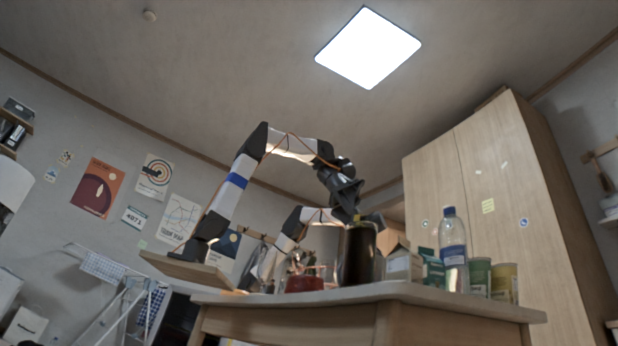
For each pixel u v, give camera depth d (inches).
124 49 107.32
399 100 72.32
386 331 10.52
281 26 77.29
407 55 61.83
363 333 11.96
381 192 93.67
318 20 71.61
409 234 55.74
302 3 71.15
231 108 103.02
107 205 108.04
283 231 40.14
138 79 113.82
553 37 39.84
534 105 47.12
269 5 75.49
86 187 111.15
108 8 99.20
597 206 21.63
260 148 33.56
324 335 14.49
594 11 31.04
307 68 80.88
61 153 118.09
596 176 23.86
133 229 103.62
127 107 127.69
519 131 38.96
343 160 33.10
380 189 94.61
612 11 27.99
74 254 94.10
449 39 56.61
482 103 56.02
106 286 88.41
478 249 35.19
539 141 35.61
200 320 29.02
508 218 32.38
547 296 17.63
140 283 89.17
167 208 110.94
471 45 53.97
